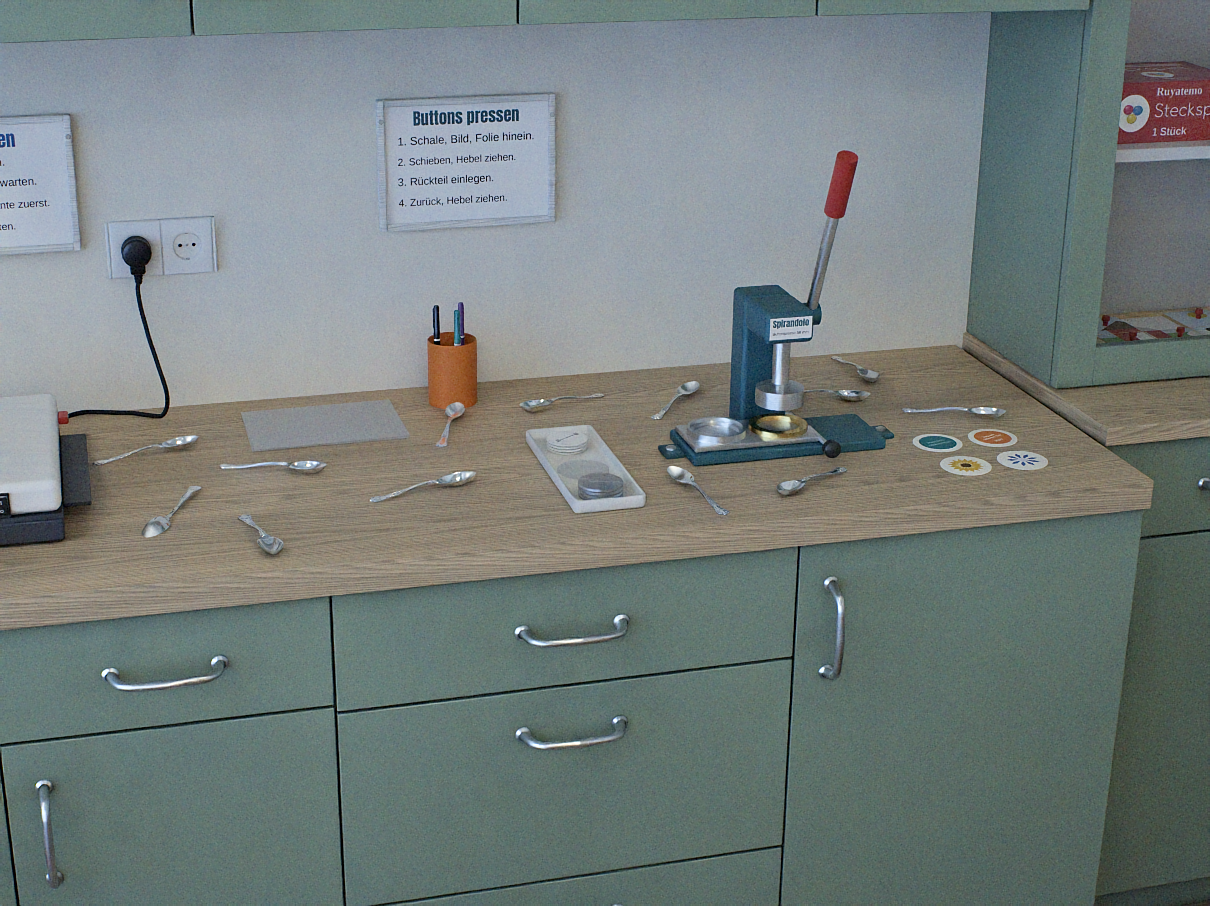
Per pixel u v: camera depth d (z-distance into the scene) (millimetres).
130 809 2315
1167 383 2861
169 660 2261
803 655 2503
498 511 2422
